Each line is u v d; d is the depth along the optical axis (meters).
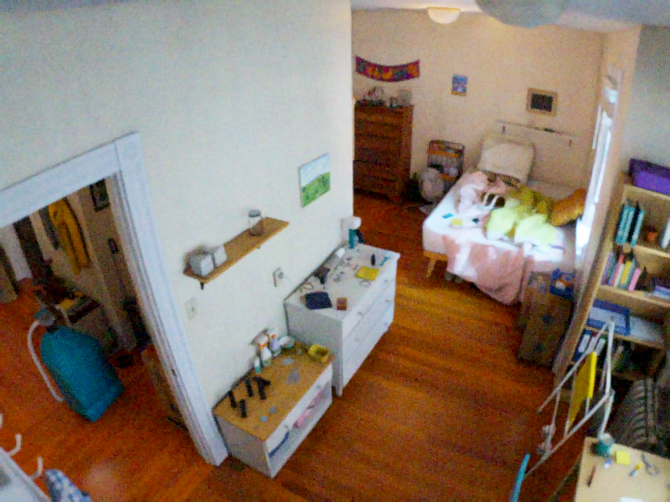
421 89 5.562
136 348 3.579
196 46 1.697
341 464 2.621
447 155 5.518
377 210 5.944
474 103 5.284
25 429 2.667
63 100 1.235
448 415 2.938
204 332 2.252
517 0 0.905
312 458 2.665
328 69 2.674
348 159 3.239
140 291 1.854
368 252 3.388
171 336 2.001
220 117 1.966
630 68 2.078
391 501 2.363
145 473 2.486
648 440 1.872
